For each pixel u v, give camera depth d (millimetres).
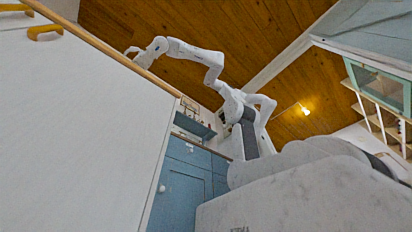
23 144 256
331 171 248
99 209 274
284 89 1972
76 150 304
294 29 1437
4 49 324
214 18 1338
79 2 1209
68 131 315
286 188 278
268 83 1888
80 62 445
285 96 2063
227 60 1637
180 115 1340
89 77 435
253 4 1275
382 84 1213
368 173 219
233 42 1499
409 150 1760
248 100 1236
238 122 815
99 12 1264
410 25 734
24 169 240
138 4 1238
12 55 328
